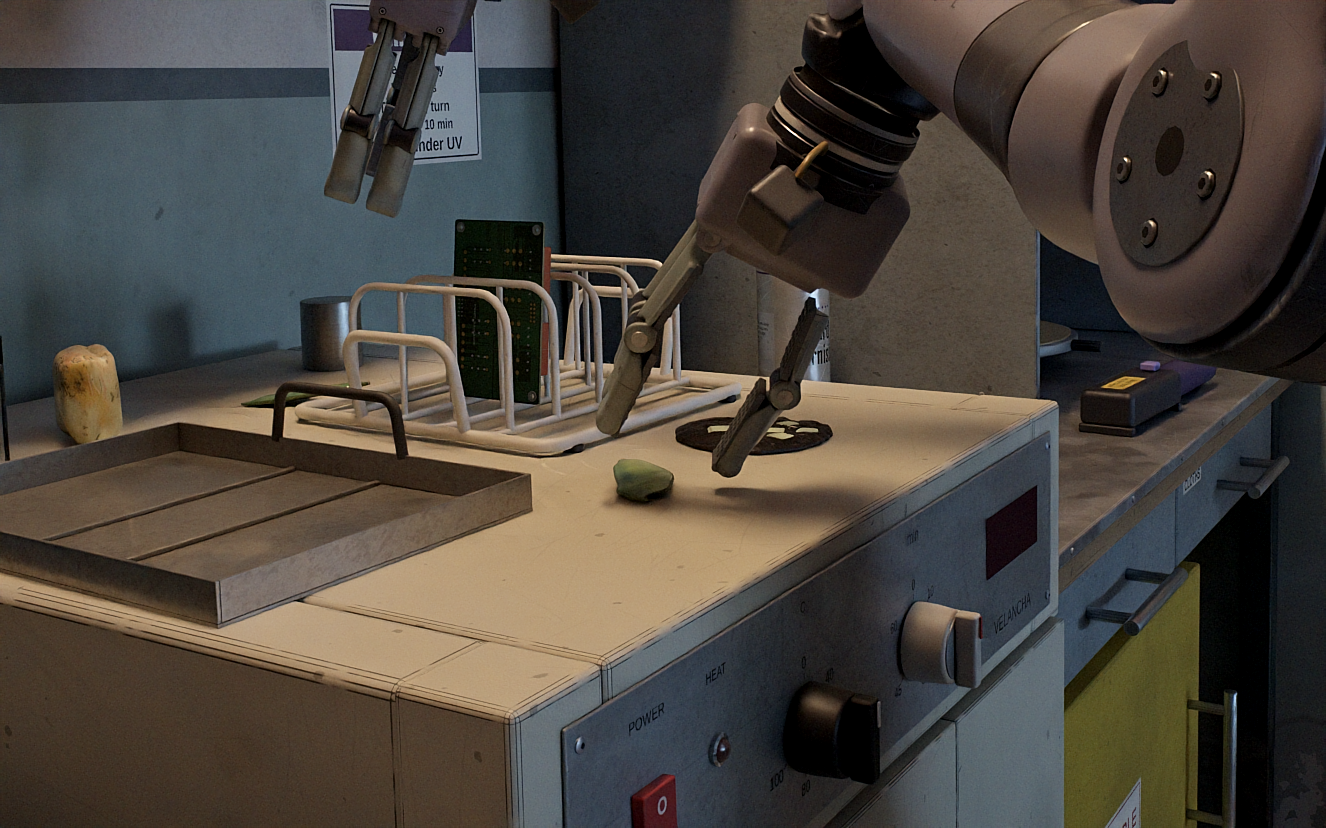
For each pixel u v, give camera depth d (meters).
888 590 0.733
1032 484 0.906
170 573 0.591
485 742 0.497
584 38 1.601
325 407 0.972
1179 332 0.358
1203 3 0.360
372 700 0.523
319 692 0.537
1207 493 1.522
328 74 1.351
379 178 0.917
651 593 0.605
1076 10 0.479
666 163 1.562
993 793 0.863
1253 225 0.332
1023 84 0.469
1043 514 0.925
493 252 0.951
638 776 0.550
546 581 0.623
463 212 1.513
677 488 0.765
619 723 0.539
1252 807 1.842
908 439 0.857
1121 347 1.780
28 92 1.100
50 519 0.735
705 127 1.533
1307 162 0.323
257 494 0.771
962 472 0.815
